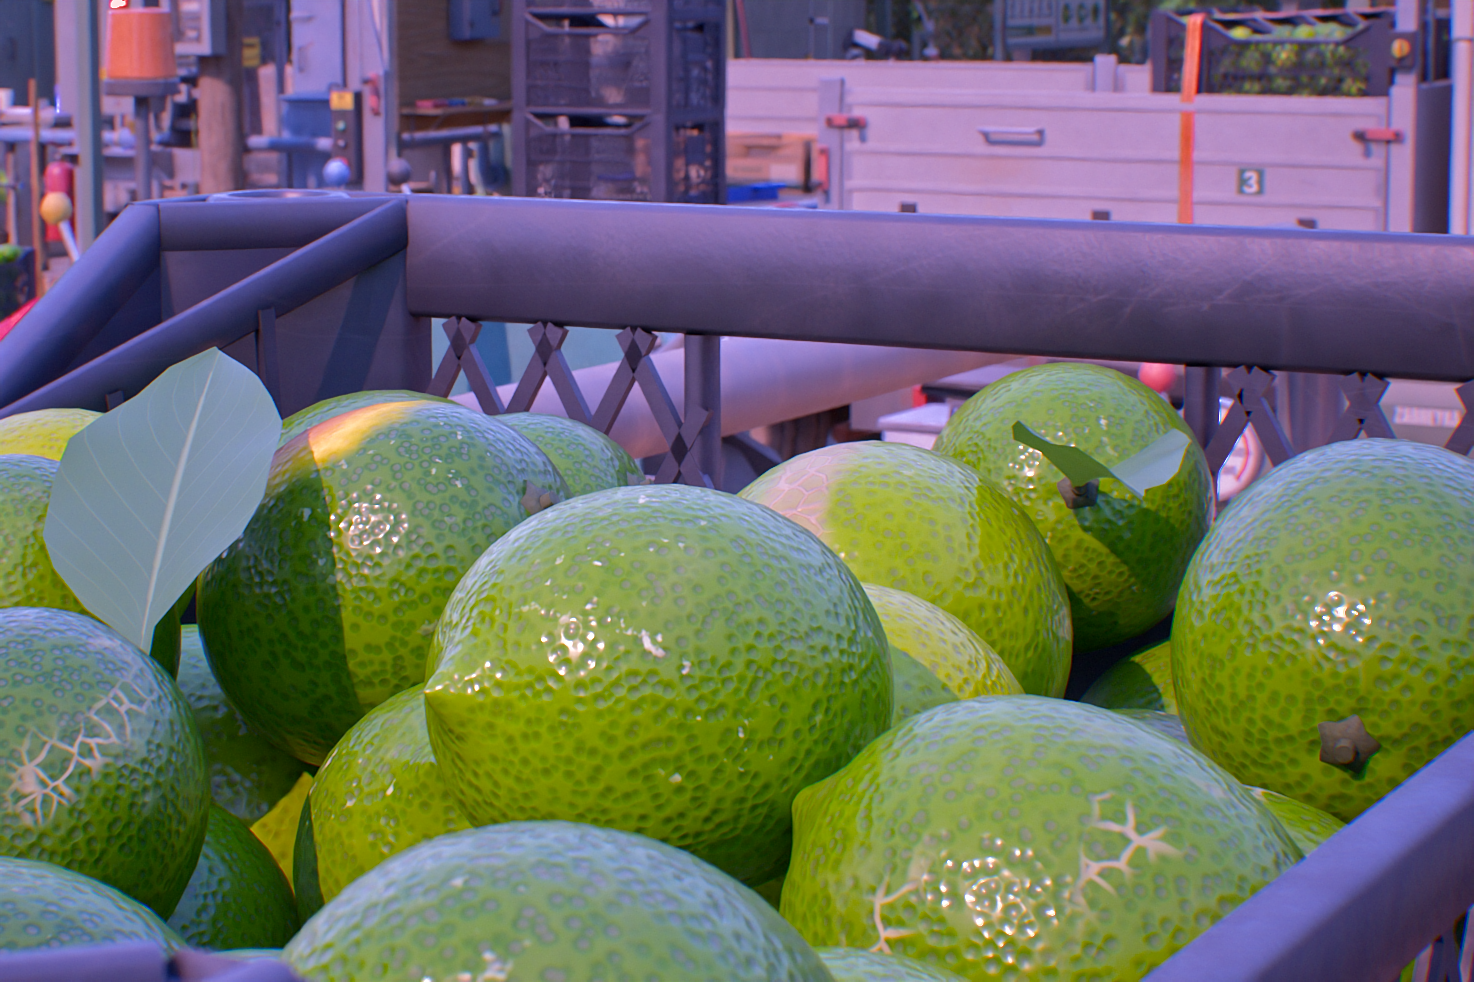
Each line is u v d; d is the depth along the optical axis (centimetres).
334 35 1962.9
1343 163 787.9
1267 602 46.1
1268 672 45.9
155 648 53.4
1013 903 36.4
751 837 40.7
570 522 41.3
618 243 70.3
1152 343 64.2
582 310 71.0
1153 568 59.5
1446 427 600.7
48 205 420.8
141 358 68.7
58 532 51.0
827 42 1997.4
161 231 71.5
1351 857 35.2
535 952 25.3
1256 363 63.1
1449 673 45.1
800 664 40.6
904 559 52.6
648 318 70.1
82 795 44.2
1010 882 36.5
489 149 1757.6
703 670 39.9
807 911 38.2
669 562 40.5
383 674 52.1
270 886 50.6
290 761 56.5
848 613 41.6
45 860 43.8
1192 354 63.8
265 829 55.9
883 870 37.3
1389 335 61.6
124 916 38.4
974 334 66.2
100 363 68.1
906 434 632.2
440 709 40.5
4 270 1179.8
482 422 53.8
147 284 71.2
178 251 71.7
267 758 56.3
